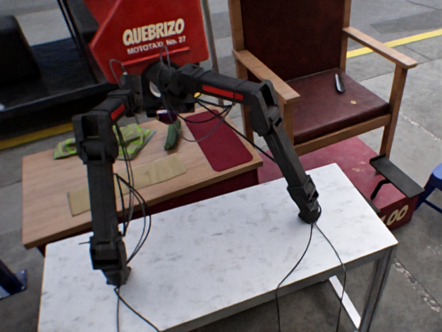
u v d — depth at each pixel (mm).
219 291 972
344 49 2016
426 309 1744
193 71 968
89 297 956
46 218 1211
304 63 1931
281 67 1874
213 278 1002
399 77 1679
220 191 1434
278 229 1132
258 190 1263
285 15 1712
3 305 1753
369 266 1930
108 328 893
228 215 1176
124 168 1406
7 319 1699
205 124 1626
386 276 1212
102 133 900
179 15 2783
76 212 1230
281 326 1685
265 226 1141
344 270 1025
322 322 1699
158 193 1302
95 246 918
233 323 1696
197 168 1405
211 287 981
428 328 1673
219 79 950
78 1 3027
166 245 1086
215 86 945
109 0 2618
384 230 1128
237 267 1028
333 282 1700
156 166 1412
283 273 1013
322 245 1086
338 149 2263
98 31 2560
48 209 1243
